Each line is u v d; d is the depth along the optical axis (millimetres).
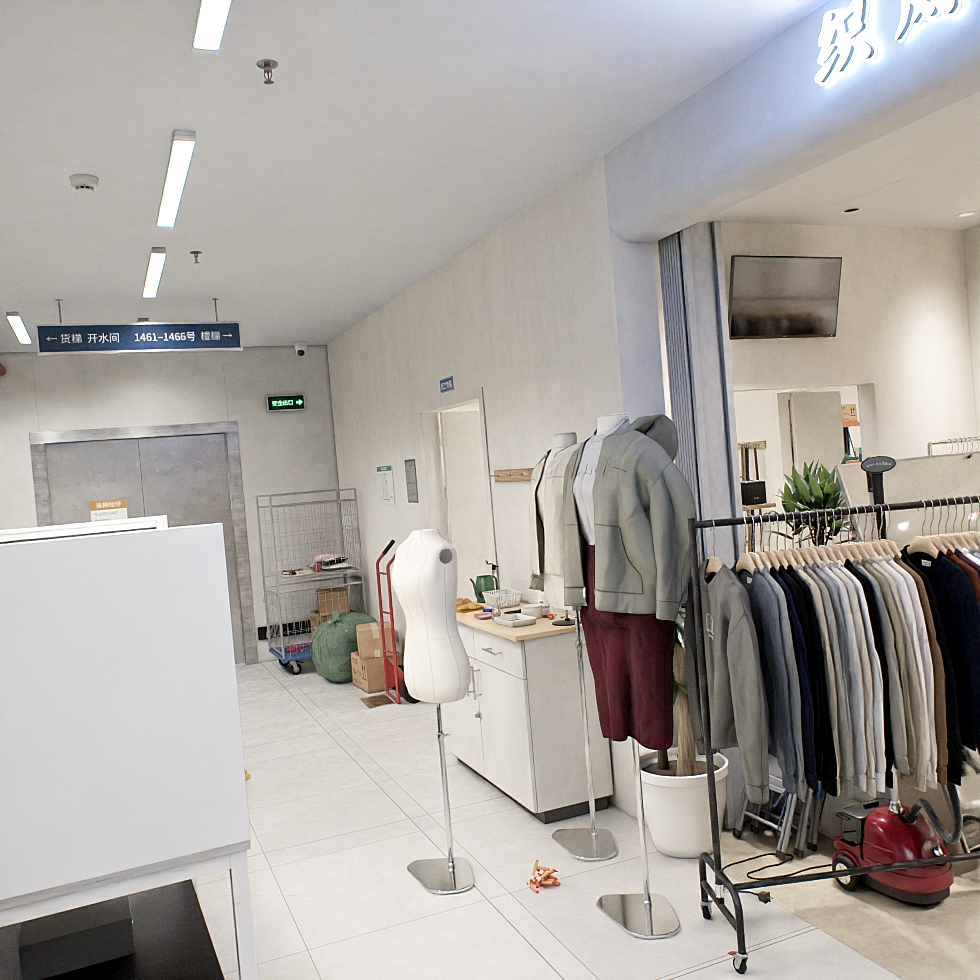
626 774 4292
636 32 2875
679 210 3642
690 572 3182
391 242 5228
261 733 6228
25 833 2163
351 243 5177
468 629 4804
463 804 4605
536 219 4656
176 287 5927
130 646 2266
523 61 3015
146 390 8331
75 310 6386
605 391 4173
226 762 2359
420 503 6744
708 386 4029
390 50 2860
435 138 3649
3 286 5517
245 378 8675
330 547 8975
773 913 3289
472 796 4706
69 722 2206
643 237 3991
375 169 3959
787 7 2791
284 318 7362
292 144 3587
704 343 4023
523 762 4286
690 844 3759
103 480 8266
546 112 3472
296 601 8840
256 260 5389
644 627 3194
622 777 4329
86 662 2223
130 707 2264
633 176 3817
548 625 4387
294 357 8858
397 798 4767
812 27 2840
